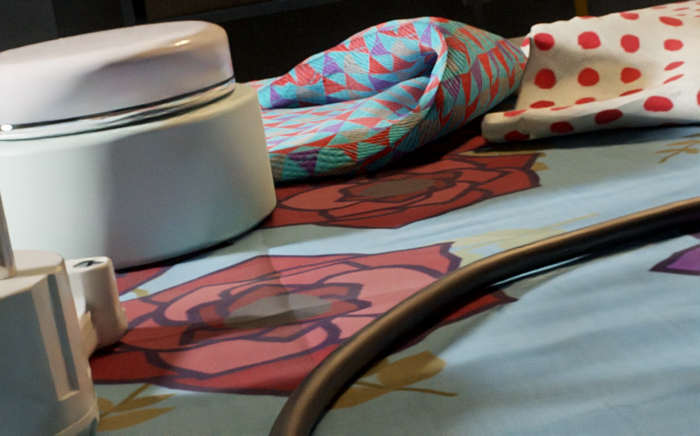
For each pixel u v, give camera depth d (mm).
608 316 255
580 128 399
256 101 361
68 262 284
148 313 297
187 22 372
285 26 2876
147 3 2590
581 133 410
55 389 223
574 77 450
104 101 334
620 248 294
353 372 241
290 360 259
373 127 412
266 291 300
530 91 450
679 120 392
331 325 272
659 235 298
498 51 452
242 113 351
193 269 332
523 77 453
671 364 228
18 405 218
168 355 271
